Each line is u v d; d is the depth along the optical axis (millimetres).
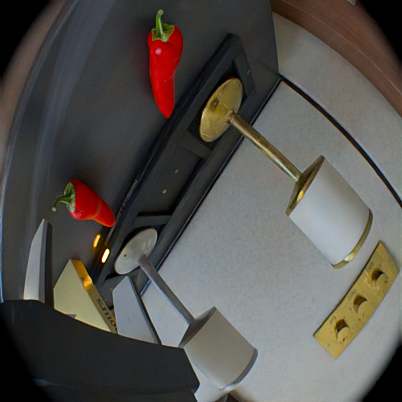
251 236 396
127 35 117
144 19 117
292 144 371
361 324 291
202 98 211
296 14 327
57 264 187
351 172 325
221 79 223
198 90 202
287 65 372
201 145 272
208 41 182
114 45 114
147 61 147
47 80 88
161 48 123
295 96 368
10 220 109
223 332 235
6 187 95
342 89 328
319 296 341
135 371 65
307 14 300
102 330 66
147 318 123
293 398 338
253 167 398
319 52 343
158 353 86
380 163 298
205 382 420
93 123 142
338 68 328
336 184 179
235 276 405
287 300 365
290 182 372
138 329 118
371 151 306
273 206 383
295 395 337
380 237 295
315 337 330
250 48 242
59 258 186
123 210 234
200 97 207
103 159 174
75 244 200
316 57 347
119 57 124
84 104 125
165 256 473
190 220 452
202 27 163
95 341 59
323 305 336
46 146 115
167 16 129
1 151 144
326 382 312
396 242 277
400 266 268
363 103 310
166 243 434
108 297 331
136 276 359
